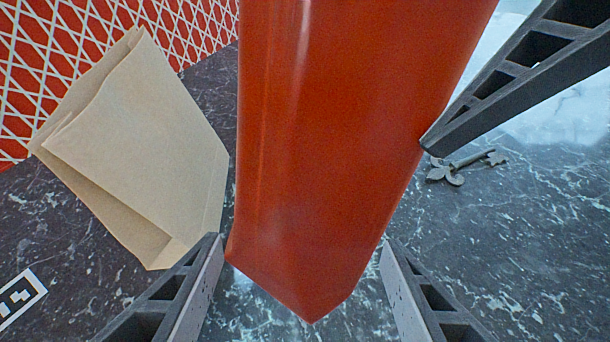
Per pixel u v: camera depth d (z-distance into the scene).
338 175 0.105
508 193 0.352
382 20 0.074
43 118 0.458
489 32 0.664
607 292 0.269
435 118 0.093
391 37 0.077
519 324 0.255
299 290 0.144
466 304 0.269
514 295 0.272
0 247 0.348
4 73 0.401
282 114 0.093
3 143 0.430
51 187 0.412
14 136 0.437
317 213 0.117
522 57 0.082
